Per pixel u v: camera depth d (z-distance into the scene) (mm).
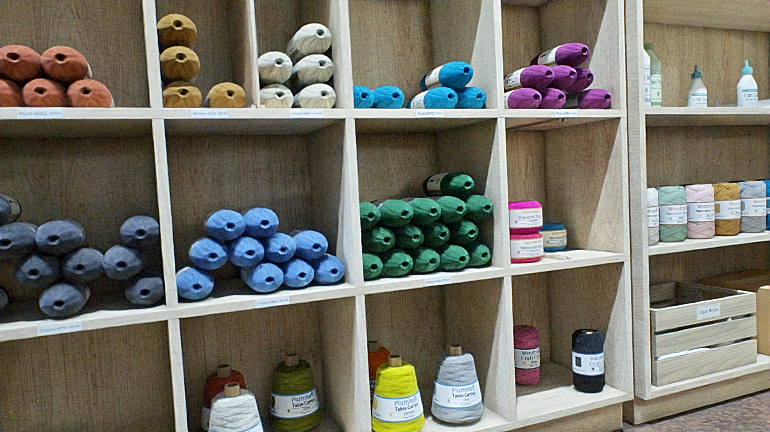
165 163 978
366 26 1414
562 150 1560
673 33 1805
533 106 1297
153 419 1261
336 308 1249
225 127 1146
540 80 1296
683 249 1469
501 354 1284
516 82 1348
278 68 1063
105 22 1194
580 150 1495
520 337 1476
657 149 1799
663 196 1510
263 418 1354
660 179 1808
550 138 1603
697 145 1865
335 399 1310
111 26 1198
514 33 1579
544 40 1596
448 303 1502
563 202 1572
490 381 1336
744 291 1615
